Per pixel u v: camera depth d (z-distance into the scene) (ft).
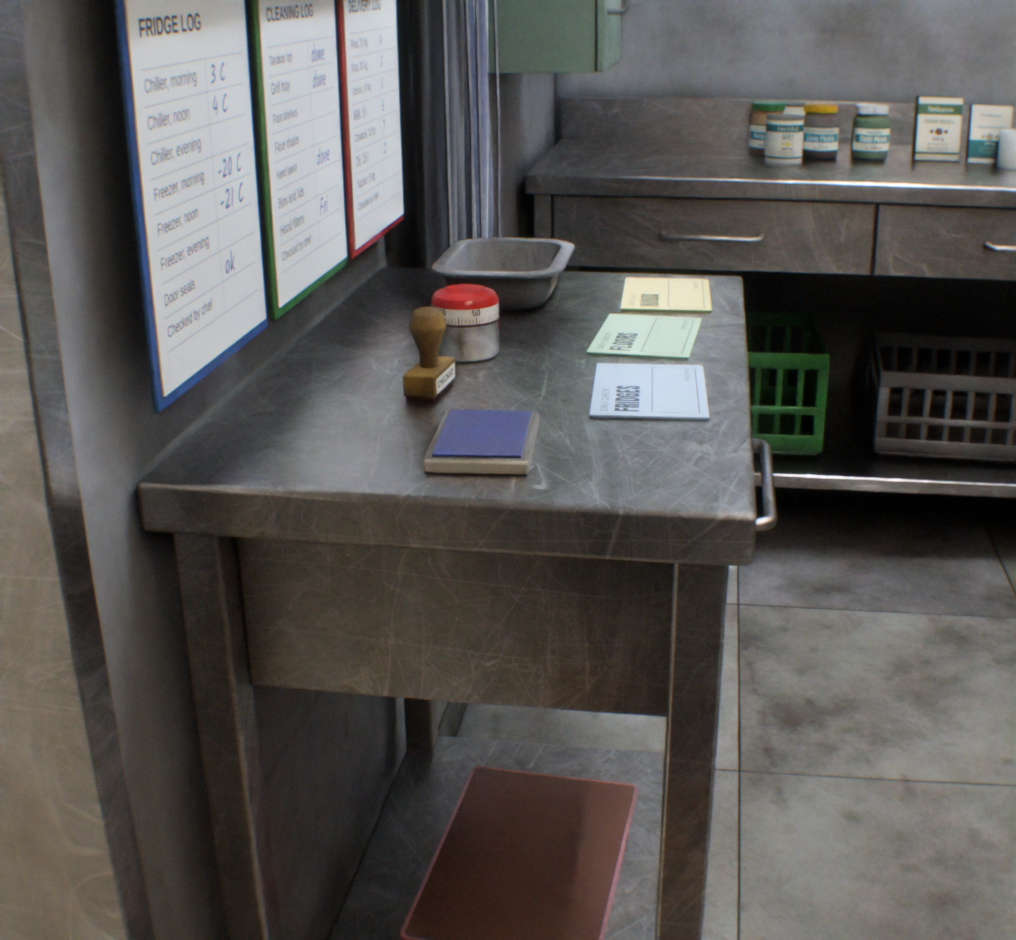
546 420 3.288
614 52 7.427
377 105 4.489
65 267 2.580
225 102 3.092
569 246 4.624
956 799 6.438
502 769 5.436
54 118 2.494
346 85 4.119
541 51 6.848
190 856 3.361
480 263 4.755
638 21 9.883
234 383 3.569
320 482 2.910
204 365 3.054
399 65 5.224
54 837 2.853
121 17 2.524
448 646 3.115
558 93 10.192
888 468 8.919
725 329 4.085
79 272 2.641
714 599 2.841
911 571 8.973
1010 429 8.814
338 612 3.134
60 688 2.689
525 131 8.746
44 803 2.819
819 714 7.264
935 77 9.637
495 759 5.524
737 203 8.232
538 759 5.517
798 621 8.327
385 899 4.665
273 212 3.482
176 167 2.829
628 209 8.370
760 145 9.064
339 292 4.542
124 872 2.903
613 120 10.103
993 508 9.990
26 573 2.596
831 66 9.750
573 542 2.791
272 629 3.186
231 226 3.181
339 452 3.091
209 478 2.943
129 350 2.899
